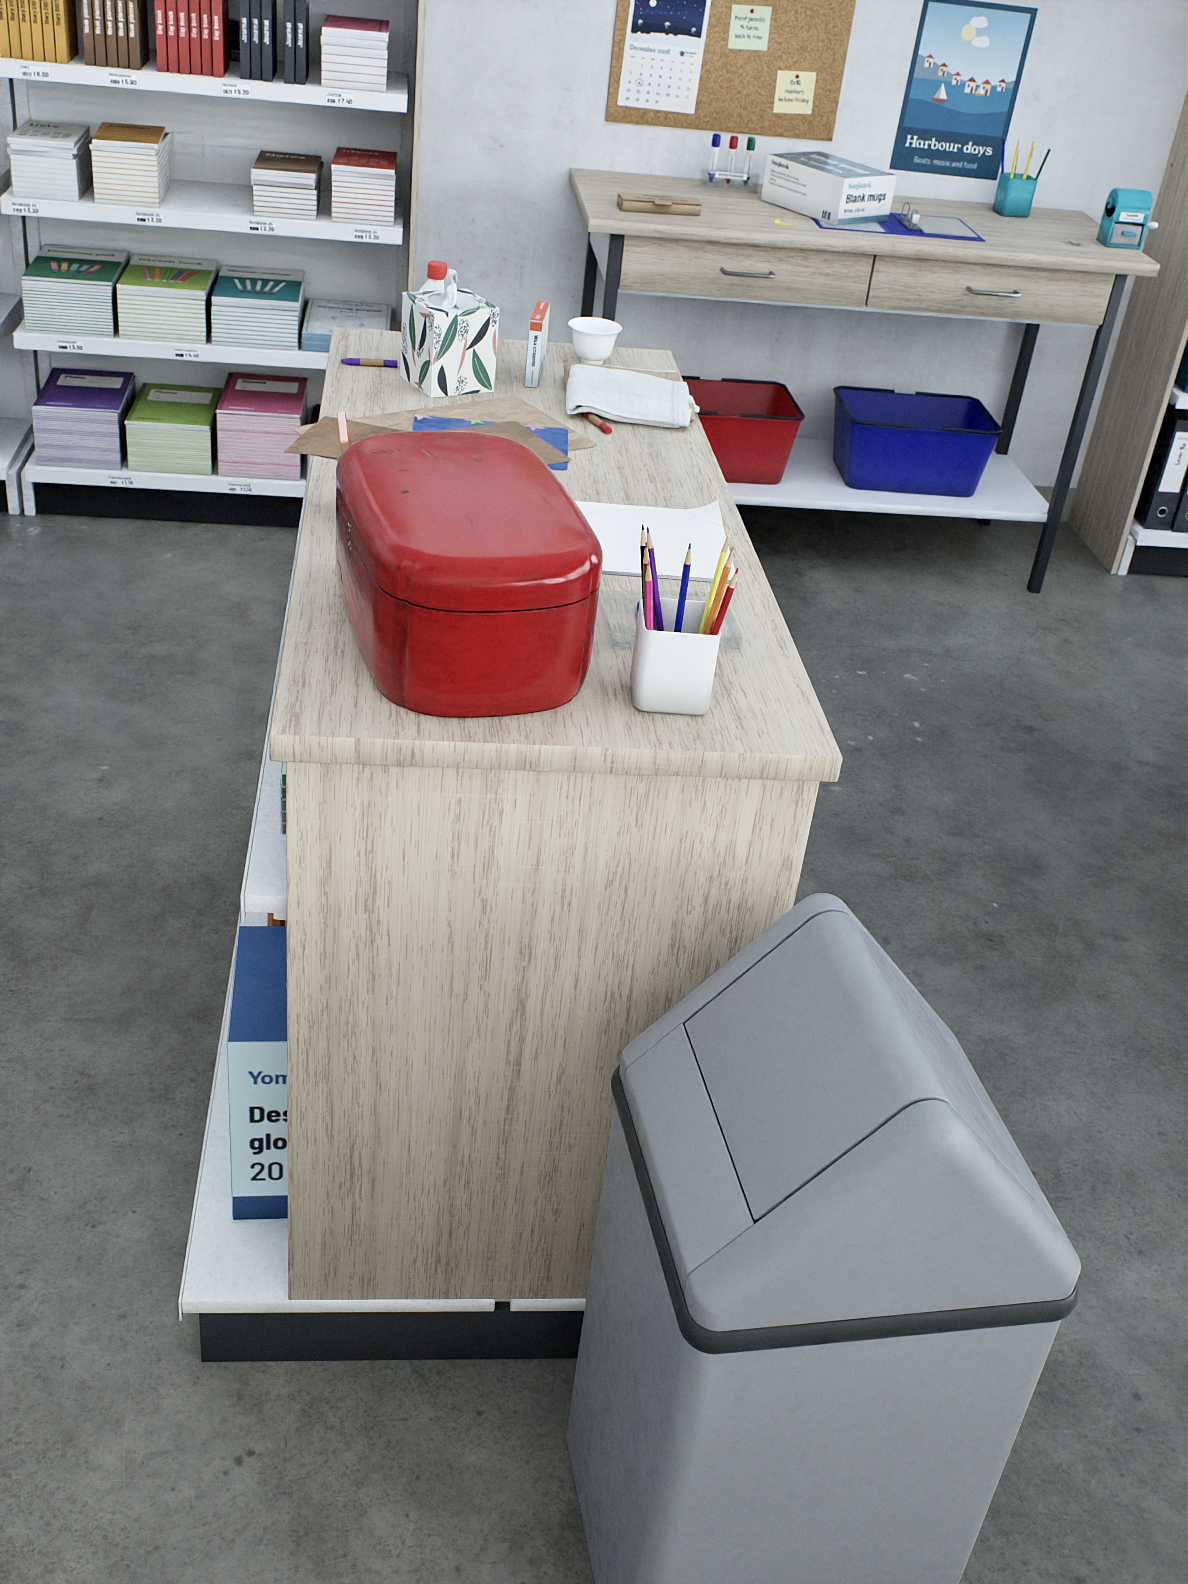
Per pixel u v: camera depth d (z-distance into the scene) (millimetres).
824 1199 1342
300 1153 1849
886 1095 1357
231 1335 2012
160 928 2764
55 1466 1894
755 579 1945
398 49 3914
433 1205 1915
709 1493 1519
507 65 3996
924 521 4712
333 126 3996
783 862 1680
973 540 4625
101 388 4129
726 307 4376
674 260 3774
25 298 3850
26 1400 1964
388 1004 1739
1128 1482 2019
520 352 2615
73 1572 1788
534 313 2444
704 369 4466
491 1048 1787
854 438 4169
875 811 3317
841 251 3768
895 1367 1463
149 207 3762
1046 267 3830
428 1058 1787
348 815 1601
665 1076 1569
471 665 1552
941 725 3660
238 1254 2036
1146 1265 2330
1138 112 4190
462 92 4021
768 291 3834
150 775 3165
